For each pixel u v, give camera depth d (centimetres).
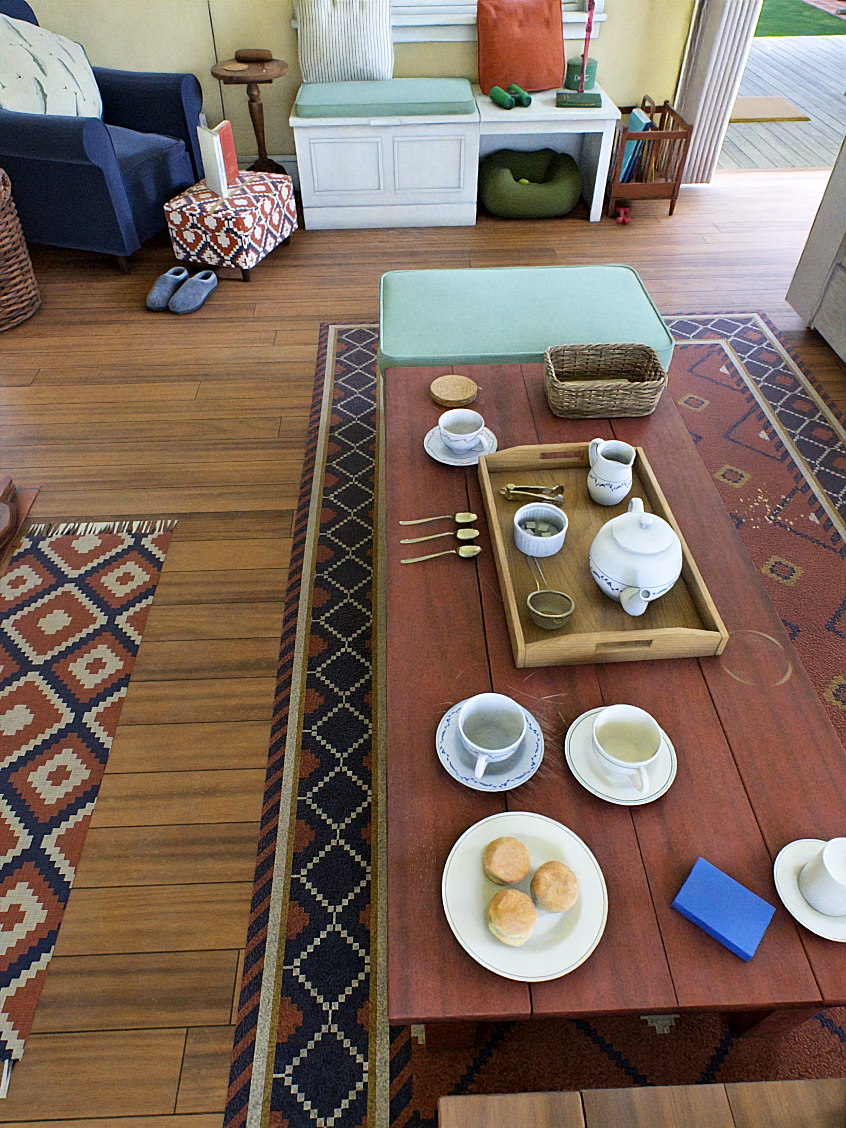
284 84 324.6
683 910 82.5
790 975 78.9
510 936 78.9
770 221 323.0
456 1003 77.4
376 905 122.4
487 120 293.7
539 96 310.8
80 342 255.8
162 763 141.8
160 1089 105.5
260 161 325.1
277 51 315.7
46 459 209.4
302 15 296.7
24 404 229.2
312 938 118.9
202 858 128.8
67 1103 104.5
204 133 262.7
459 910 82.4
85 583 174.8
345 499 194.8
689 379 233.6
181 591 173.2
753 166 372.4
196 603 170.5
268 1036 109.5
